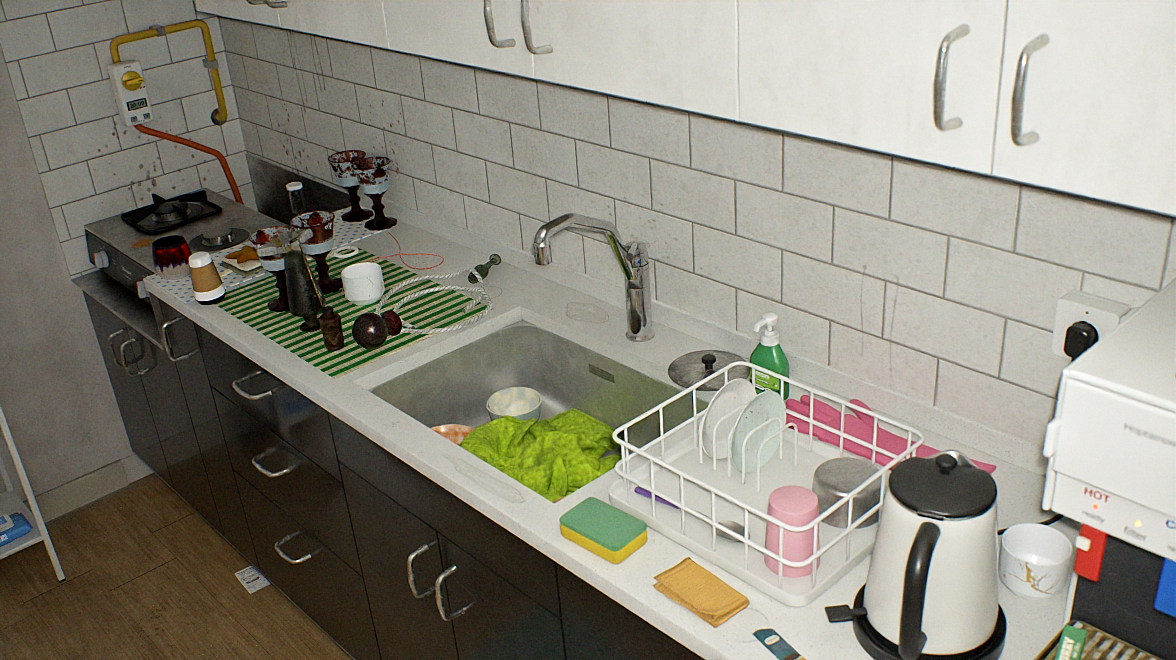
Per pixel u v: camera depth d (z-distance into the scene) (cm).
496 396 218.9
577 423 214.0
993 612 124.5
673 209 195.8
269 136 309.1
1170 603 103.7
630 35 142.6
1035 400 154.2
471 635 189.3
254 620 271.9
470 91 228.7
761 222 181.1
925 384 167.9
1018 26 103.3
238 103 316.7
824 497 149.7
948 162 114.5
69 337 305.8
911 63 113.4
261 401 225.4
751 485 160.1
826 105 123.5
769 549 142.0
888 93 116.9
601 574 145.6
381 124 260.6
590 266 220.1
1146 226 133.1
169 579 288.7
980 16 105.8
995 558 122.1
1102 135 101.1
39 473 311.2
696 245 194.8
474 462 171.8
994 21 104.9
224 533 284.4
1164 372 100.8
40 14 274.5
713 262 193.2
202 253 230.9
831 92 122.4
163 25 296.9
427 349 208.1
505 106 221.6
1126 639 121.5
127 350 290.5
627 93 147.1
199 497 289.9
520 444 206.3
